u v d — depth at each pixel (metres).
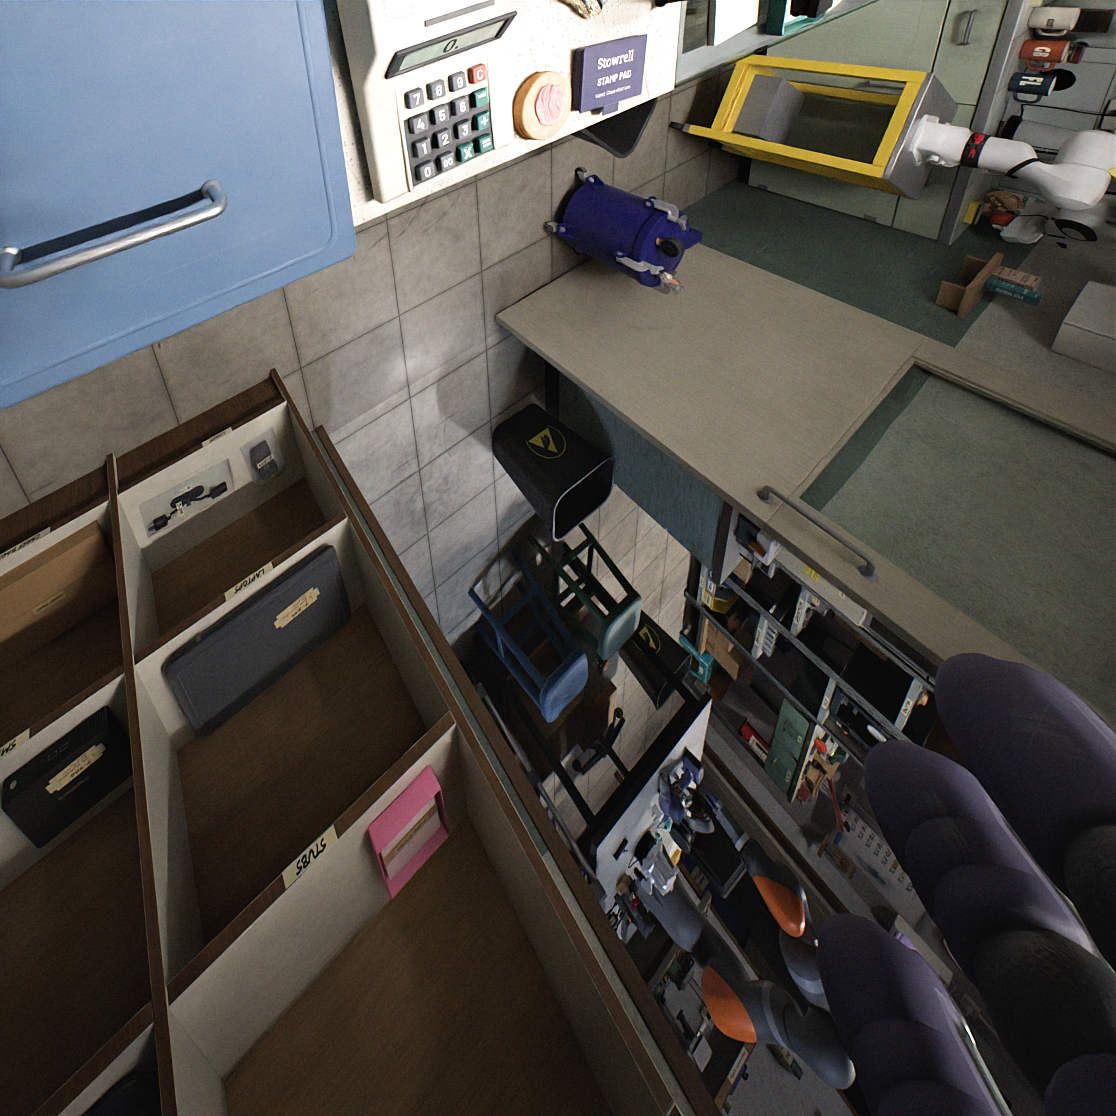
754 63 2.147
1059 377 1.545
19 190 0.258
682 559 3.926
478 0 0.404
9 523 1.294
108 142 0.273
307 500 1.527
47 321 0.280
